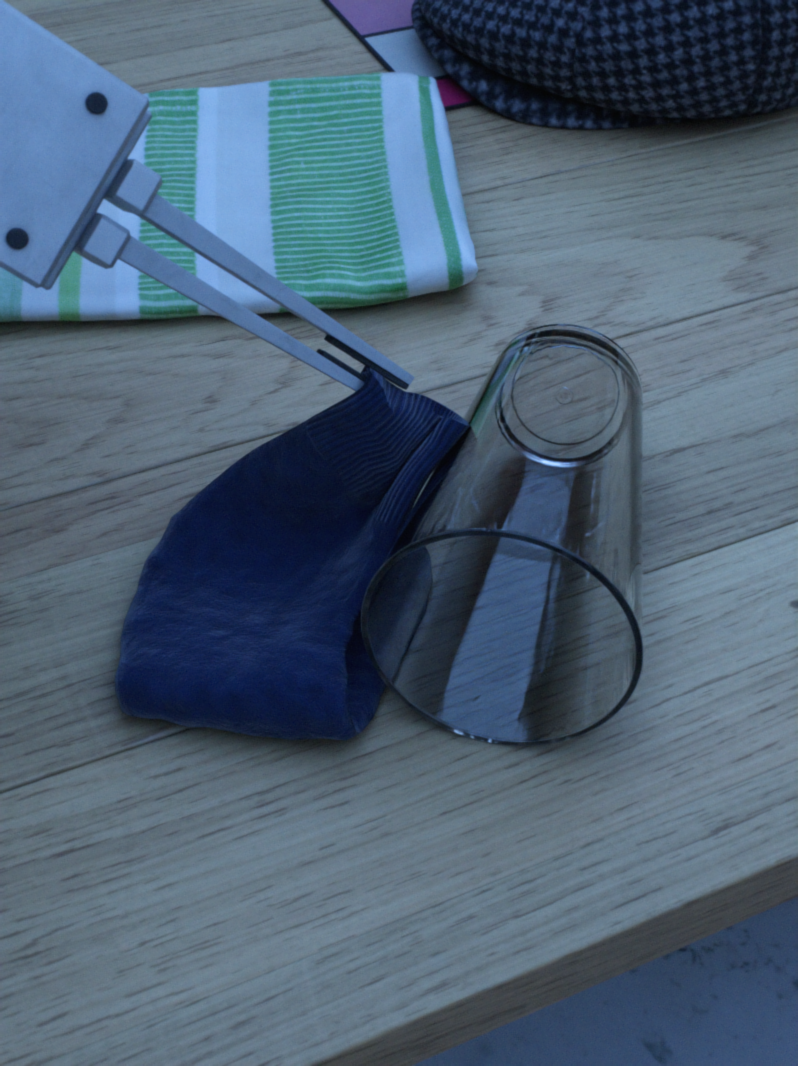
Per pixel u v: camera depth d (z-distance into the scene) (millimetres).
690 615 557
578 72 768
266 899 468
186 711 501
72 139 444
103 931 459
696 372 657
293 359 653
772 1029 735
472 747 512
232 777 500
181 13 868
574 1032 731
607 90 770
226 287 665
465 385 645
